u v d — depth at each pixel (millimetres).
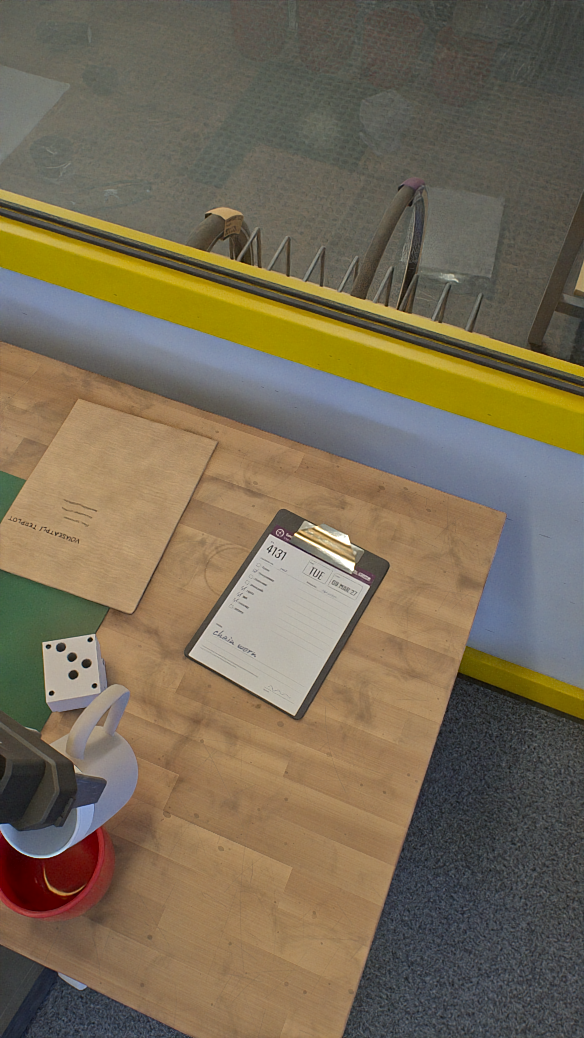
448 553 1090
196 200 2592
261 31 3049
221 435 1177
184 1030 822
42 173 2643
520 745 1765
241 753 957
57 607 1039
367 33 3054
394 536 1101
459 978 1548
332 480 1143
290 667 1004
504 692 1822
